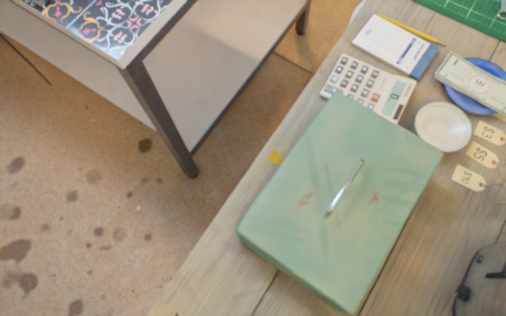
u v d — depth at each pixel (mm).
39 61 1718
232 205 645
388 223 540
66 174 1518
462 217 632
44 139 1576
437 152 578
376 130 593
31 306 1341
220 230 630
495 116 698
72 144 1566
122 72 807
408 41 752
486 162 666
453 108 678
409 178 563
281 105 1619
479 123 694
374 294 590
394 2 799
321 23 1773
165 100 1369
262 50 1442
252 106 1619
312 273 516
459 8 788
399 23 771
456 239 619
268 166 670
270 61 1701
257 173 666
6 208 1471
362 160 548
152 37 773
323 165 573
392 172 567
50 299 1348
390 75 719
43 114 1619
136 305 1336
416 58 737
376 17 774
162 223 1441
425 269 603
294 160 576
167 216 1450
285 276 602
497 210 635
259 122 1591
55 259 1398
